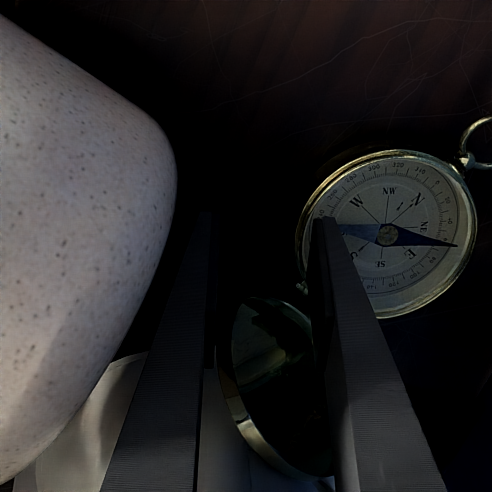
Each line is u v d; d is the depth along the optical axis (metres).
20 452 0.103
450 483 0.311
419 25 0.159
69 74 0.113
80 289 0.098
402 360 0.206
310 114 0.167
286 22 0.156
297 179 0.174
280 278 0.187
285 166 0.172
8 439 0.100
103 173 0.104
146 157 0.112
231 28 0.155
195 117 0.163
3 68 0.102
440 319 0.201
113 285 0.101
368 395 0.121
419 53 0.163
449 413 0.215
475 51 0.164
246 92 0.162
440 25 0.160
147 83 0.158
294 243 0.172
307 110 0.166
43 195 0.097
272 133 0.168
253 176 0.172
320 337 0.144
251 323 0.168
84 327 0.099
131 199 0.106
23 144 0.098
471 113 0.171
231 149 0.168
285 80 0.162
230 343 0.152
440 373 0.210
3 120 0.097
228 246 0.181
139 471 0.107
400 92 0.167
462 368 0.211
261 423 0.155
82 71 0.120
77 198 0.100
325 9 0.155
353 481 0.112
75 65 0.121
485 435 0.296
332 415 0.136
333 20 0.157
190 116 0.163
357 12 0.156
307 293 0.180
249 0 0.152
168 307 0.136
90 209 0.101
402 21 0.159
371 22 0.158
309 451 0.162
